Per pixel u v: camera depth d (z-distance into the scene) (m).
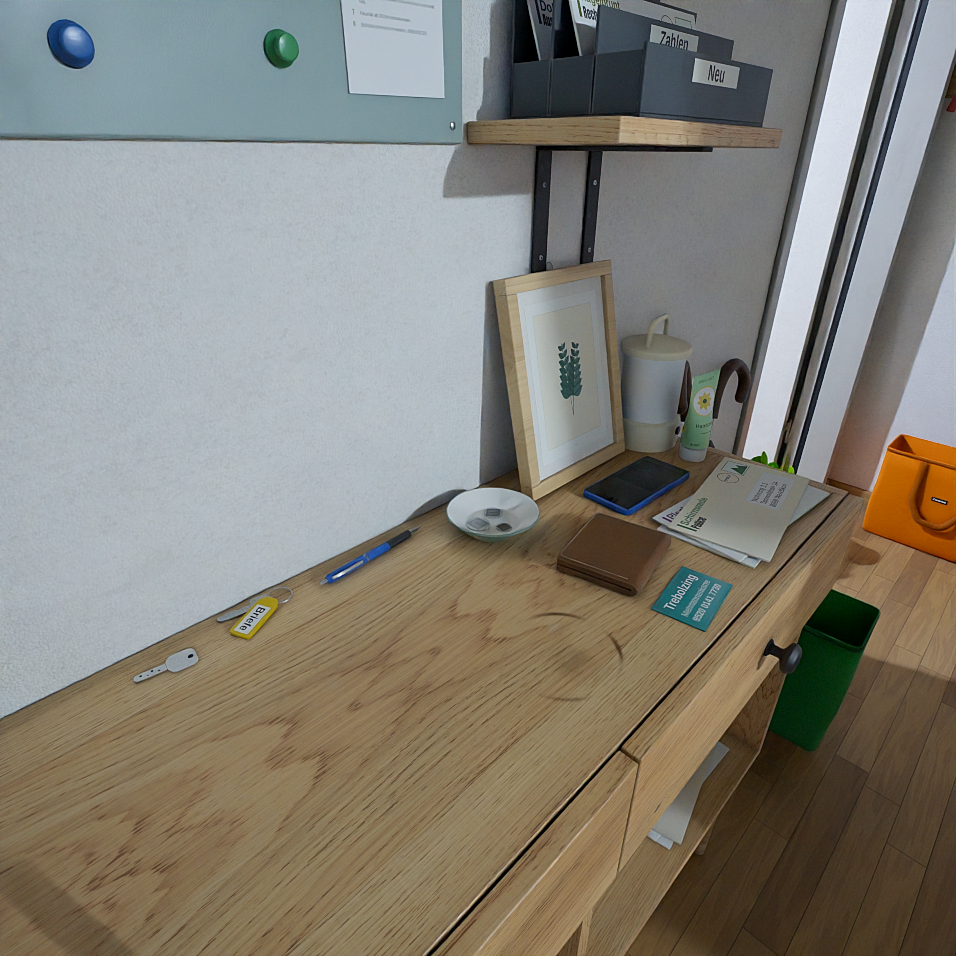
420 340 0.652
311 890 0.364
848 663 1.221
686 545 0.688
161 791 0.419
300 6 0.447
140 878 0.369
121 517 0.489
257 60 0.439
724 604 0.599
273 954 0.334
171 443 0.497
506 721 0.474
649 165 0.842
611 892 0.830
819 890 1.109
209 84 0.422
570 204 0.751
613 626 0.570
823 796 1.274
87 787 0.421
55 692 0.498
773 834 1.202
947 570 1.972
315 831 0.396
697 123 0.568
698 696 0.503
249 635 0.552
